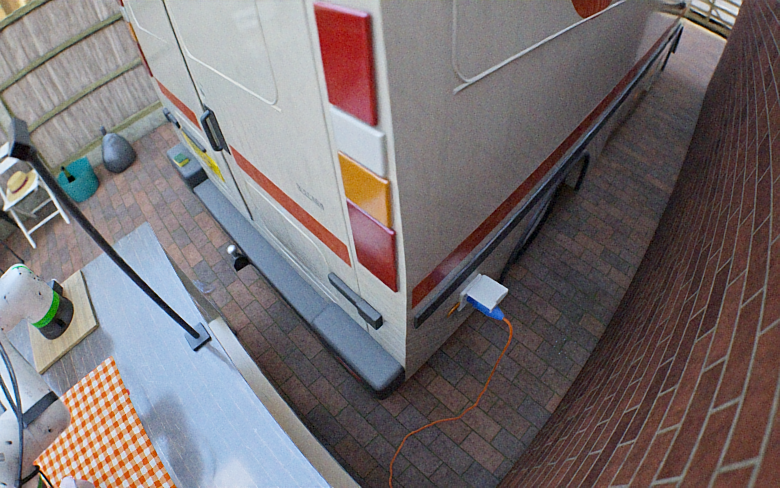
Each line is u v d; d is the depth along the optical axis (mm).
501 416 1542
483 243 1060
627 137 2798
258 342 1827
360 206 685
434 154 602
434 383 1665
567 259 2060
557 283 1964
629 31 1182
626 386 837
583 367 1626
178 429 744
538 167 1068
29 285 760
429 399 1618
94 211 2527
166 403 784
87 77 2440
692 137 2758
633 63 1503
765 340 342
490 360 1719
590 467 660
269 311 1941
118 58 2566
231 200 1877
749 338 390
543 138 963
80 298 962
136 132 3065
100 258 1082
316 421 1569
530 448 1368
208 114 1151
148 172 2776
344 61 453
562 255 2080
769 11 1054
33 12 1763
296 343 1821
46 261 2217
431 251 784
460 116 601
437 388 1649
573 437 950
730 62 2071
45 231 2425
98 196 2640
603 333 1738
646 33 1456
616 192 2388
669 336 765
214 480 674
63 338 871
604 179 2474
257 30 589
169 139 3059
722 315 532
